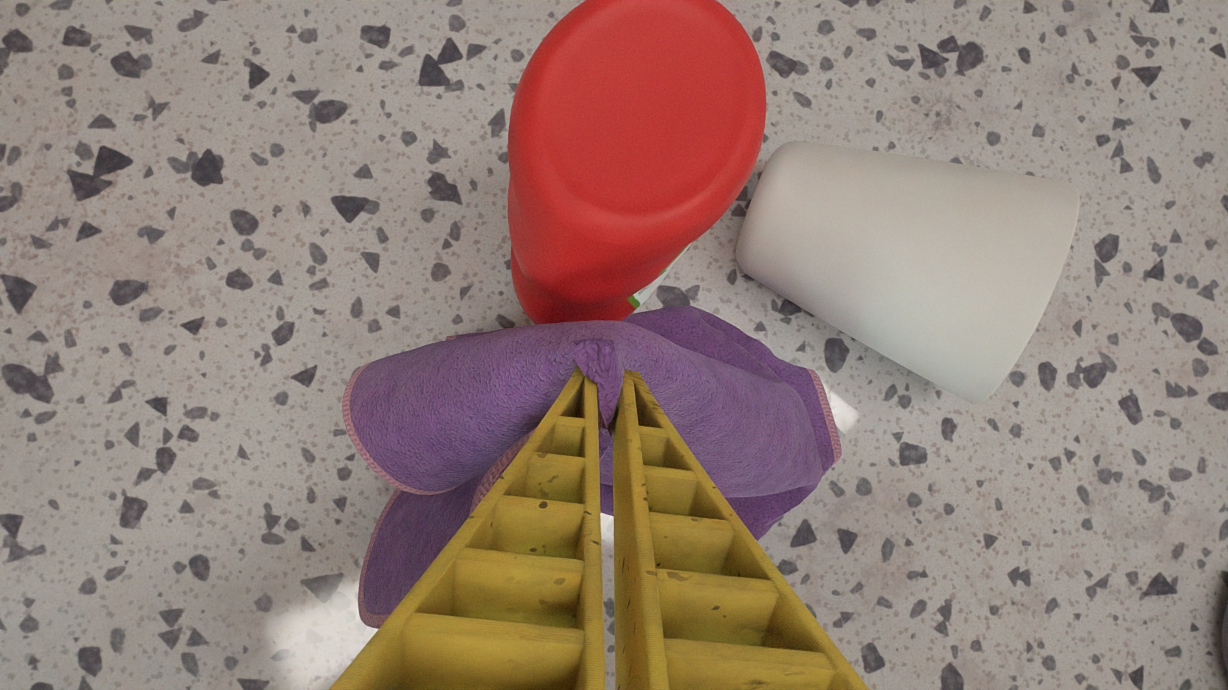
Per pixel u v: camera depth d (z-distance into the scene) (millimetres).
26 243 307
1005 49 361
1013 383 344
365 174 324
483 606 121
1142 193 360
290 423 310
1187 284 358
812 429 293
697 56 181
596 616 110
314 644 303
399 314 319
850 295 287
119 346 306
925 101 354
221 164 318
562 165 175
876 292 282
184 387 307
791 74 348
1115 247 356
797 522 327
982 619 331
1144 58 368
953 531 334
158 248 312
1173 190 362
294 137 322
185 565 301
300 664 301
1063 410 345
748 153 180
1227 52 373
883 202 278
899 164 287
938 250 272
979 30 360
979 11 361
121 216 312
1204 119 368
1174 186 363
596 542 125
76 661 293
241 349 311
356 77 327
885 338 291
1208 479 349
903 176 282
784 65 348
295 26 327
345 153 324
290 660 301
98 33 318
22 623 292
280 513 306
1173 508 346
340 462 311
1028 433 342
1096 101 363
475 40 334
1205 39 373
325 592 305
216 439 307
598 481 140
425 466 224
